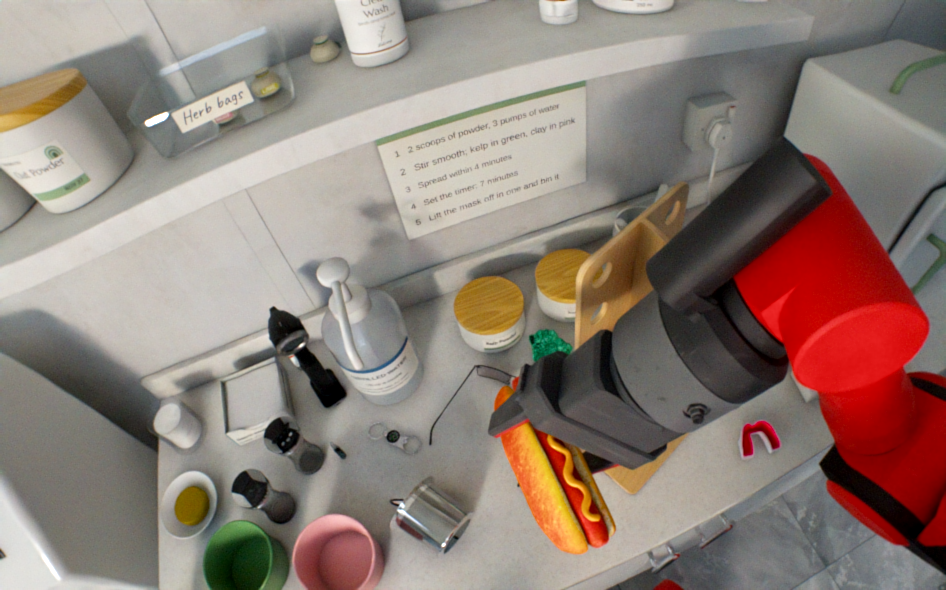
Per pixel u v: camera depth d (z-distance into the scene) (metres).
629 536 0.570
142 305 0.651
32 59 0.386
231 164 0.365
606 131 0.729
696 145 0.762
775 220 0.190
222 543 0.578
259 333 0.775
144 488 0.707
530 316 0.801
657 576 1.277
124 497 0.647
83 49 0.394
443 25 0.482
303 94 0.420
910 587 1.118
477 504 0.624
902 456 0.299
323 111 0.389
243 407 0.717
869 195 0.609
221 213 0.602
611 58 0.413
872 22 0.714
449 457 0.670
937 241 0.546
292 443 0.605
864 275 0.169
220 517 0.643
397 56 0.430
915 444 0.297
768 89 0.763
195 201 0.374
